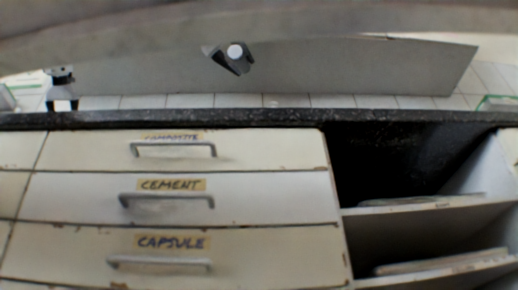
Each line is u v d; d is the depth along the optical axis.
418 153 0.651
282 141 0.536
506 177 0.551
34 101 1.265
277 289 0.386
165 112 0.540
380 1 0.291
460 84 1.472
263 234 0.433
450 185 0.746
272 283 0.390
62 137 0.519
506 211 0.545
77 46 0.304
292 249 0.421
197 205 0.455
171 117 0.533
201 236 0.426
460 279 0.477
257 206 0.459
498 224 0.566
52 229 0.413
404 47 1.172
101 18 0.311
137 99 1.291
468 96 1.418
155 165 0.494
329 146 0.614
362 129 0.577
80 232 0.415
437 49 1.178
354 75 1.284
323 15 0.296
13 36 0.318
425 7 0.287
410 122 0.561
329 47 1.168
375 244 0.616
